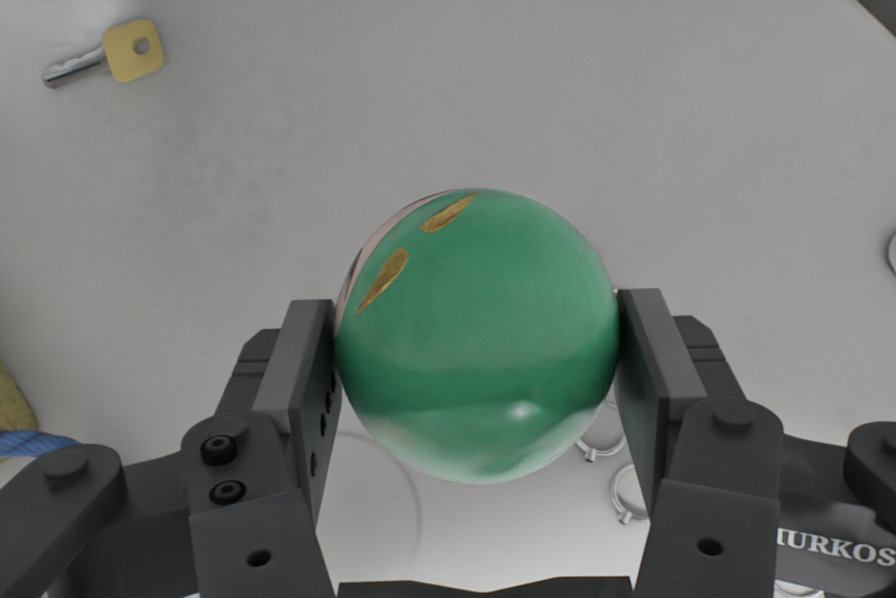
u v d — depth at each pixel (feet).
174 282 1.214
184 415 1.192
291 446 0.427
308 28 1.222
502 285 0.441
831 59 1.113
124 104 1.251
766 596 0.285
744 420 0.385
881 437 0.380
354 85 1.204
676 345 0.457
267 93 1.221
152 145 1.239
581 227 1.138
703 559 0.299
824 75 1.113
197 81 1.238
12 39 1.285
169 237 1.221
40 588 0.341
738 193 1.113
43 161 1.260
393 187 1.181
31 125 1.268
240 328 1.193
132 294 1.221
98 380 1.215
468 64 1.183
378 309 0.453
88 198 1.245
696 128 1.129
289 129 1.211
